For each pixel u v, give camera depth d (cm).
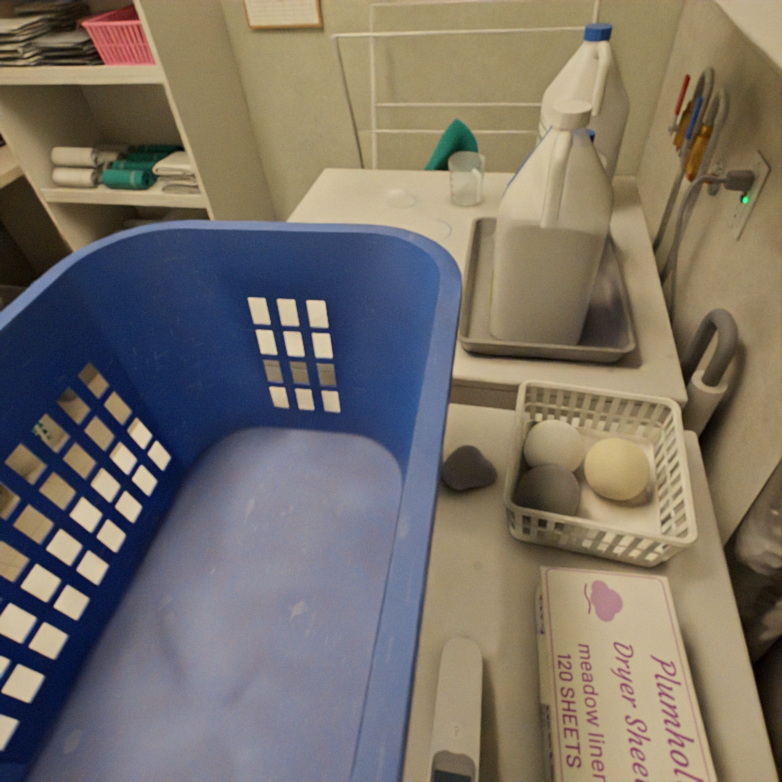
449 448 63.8
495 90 149.4
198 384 62.0
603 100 86.5
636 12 130.0
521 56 142.0
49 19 150.9
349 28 146.1
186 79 137.2
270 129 172.2
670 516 55.4
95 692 46.6
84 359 49.4
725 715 42.5
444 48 144.6
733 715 42.5
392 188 116.3
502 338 75.9
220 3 148.1
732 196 84.6
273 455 64.3
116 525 52.5
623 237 95.4
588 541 53.7
